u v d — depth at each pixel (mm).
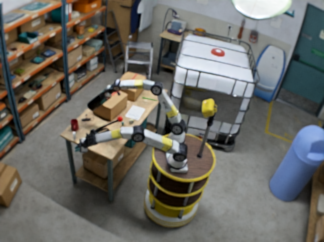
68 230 2691
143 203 3094
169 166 2331
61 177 3205
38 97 3727
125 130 2061
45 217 2755
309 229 2708
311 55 4331
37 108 3688
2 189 2625
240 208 3167
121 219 2899
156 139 2112
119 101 2871
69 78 4230
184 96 3382
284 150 4035
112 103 2829
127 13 4856
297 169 2942
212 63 3377
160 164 2395
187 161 2456
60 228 2690
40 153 3435
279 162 3826
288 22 4111
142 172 3436
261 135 4241
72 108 4195
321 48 4156
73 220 2795
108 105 2797
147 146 3785
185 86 3291
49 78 3842
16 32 3048
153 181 2534
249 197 3305
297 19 3999
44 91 3644
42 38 3182
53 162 3359
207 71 3231
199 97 3354
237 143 4037
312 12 3862
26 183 3045
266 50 4552
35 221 2689
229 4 4397
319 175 3377
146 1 4468
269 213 3133
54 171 3255
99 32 4390
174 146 2176
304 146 2789
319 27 3954
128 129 2073
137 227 2848
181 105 3475
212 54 3566
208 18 4715
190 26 4951
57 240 2573
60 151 3514
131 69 5251
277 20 4181
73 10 4009
